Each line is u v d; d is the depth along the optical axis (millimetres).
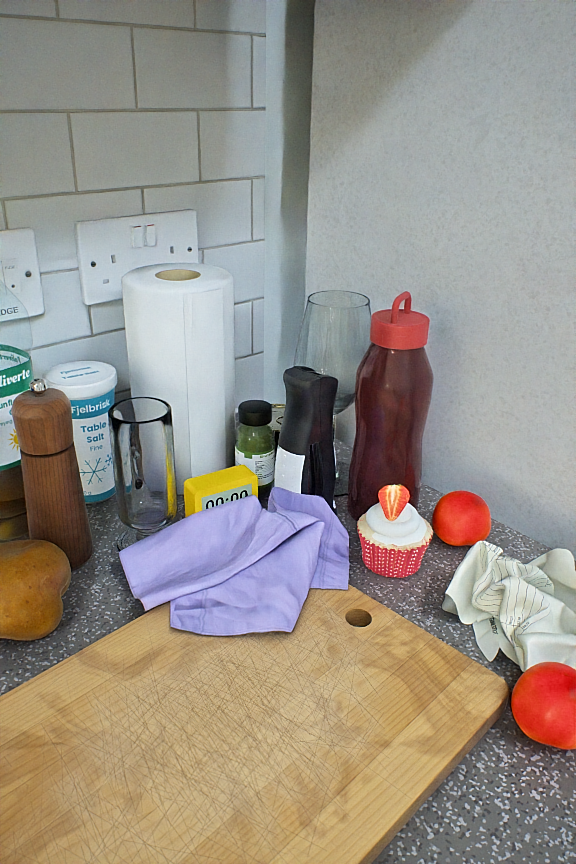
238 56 762
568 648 527
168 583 581
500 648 560
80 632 566
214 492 658
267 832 401
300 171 887
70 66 649
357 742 456
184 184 773
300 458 649
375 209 767
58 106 655
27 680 520
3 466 640
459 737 462
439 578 638
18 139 641
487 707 484
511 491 736
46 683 495
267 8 774
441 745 456
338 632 547
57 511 604
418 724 470
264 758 444
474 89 640
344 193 794
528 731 468
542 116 600
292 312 965
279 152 854
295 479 657
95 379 679
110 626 573
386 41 696
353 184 780
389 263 774
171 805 414
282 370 992
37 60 629
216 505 665
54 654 544
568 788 450
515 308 672
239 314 891
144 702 482
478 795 444
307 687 497
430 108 680
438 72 662
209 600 572
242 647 530
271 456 735
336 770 438
